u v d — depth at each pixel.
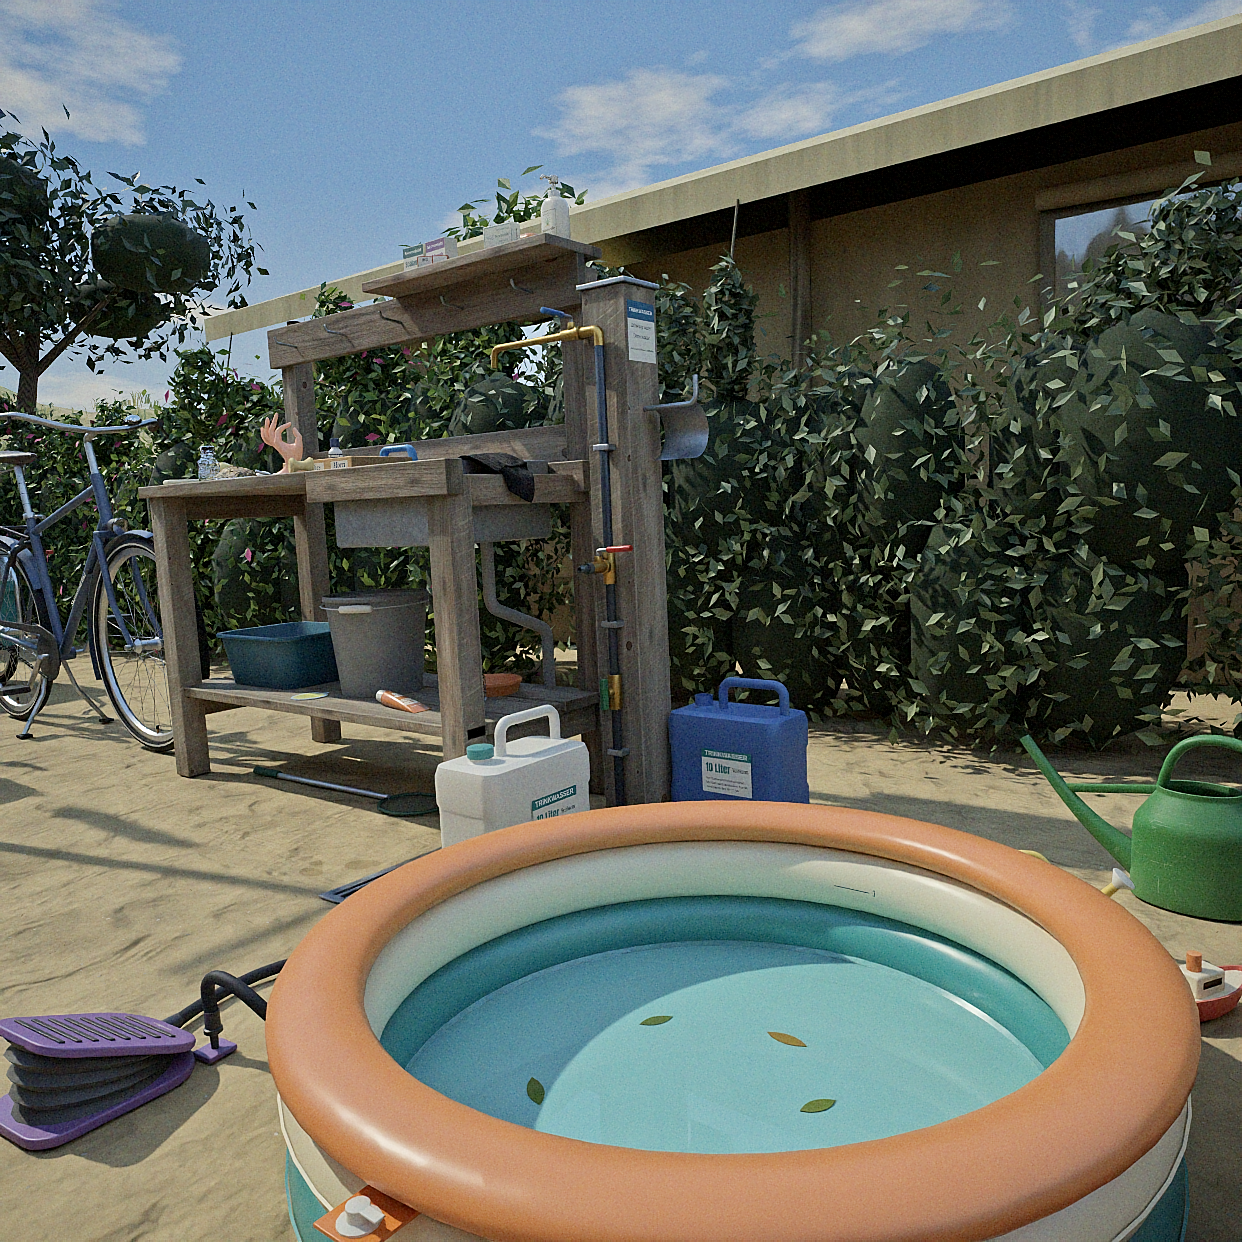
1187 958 1.354
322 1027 0.960
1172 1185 0.923
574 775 1.979
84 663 5.500
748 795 2.191
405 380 4.266
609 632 2.253
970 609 2.606
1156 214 2.475
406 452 2.901
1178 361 2.147
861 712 3.385
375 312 2.809
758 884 1.566
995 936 1.292
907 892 1.434
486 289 2.536
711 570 3.157
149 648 3.210
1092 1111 0.783
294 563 4.619
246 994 1.323
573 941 1.540
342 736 3.358
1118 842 1.790
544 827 1.542
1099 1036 0.889
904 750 2.857
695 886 1.584
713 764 2.239
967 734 2.794
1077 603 2.488
